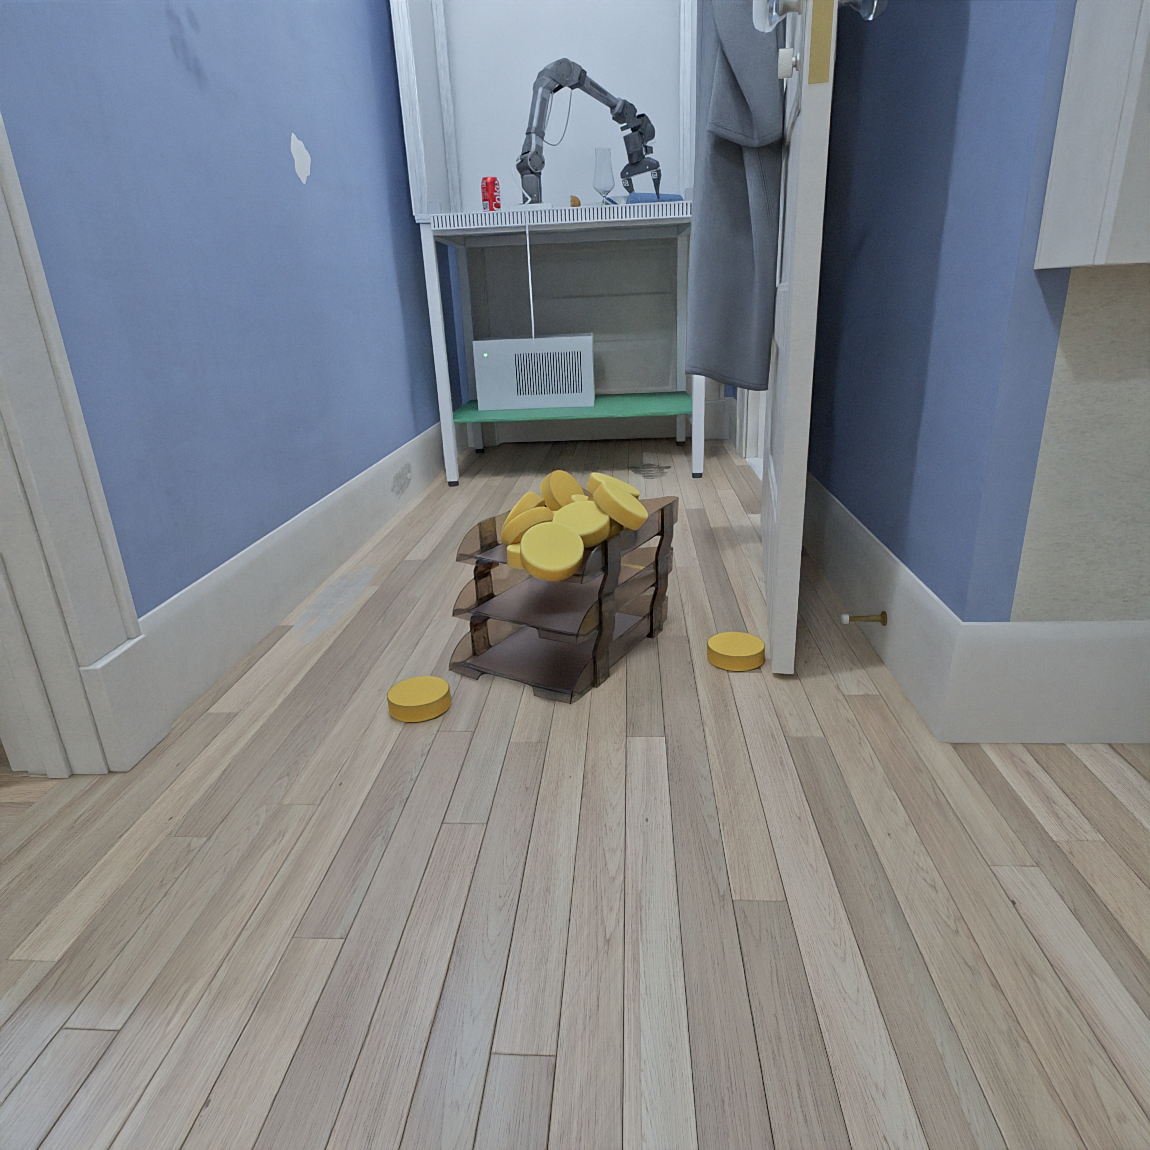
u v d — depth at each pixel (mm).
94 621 1025
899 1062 625
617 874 840
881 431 1318
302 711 1213
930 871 824
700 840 886
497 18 2721
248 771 1061
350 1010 692
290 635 1501
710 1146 569
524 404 2800
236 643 1393
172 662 1200
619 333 3190
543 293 3160
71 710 1035
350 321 2024
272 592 1534
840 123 1543
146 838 934
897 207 1223
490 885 833
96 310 1063
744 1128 580
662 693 1217
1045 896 784
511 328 3214
